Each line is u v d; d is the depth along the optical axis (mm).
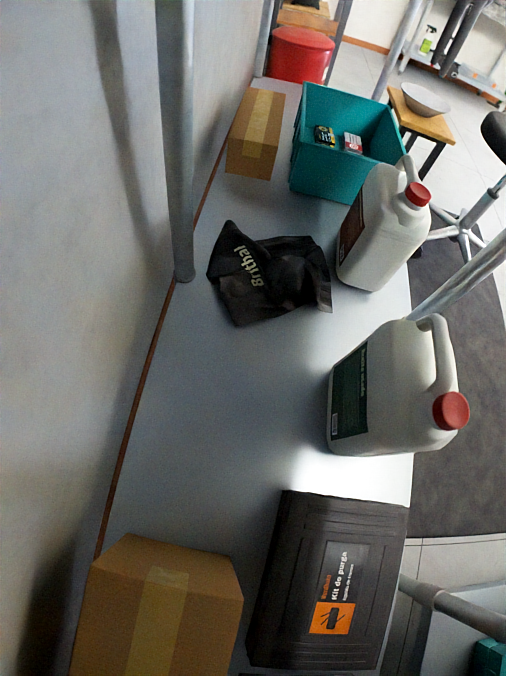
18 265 232
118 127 334
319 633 343
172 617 263
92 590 266
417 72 2148
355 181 753
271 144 739
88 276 370
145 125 409
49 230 265
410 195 473
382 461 547
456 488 719
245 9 804
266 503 503
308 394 596
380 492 521
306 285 671
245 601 423
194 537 468
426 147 1470
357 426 434
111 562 306
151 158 473
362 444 425
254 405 579
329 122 962
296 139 813
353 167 716
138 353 677
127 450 522
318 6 1656
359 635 341
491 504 697
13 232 215
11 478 258
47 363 310
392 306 703
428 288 1011
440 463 751
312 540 412
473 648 365
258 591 423
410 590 490
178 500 493
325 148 680
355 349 512
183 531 471
